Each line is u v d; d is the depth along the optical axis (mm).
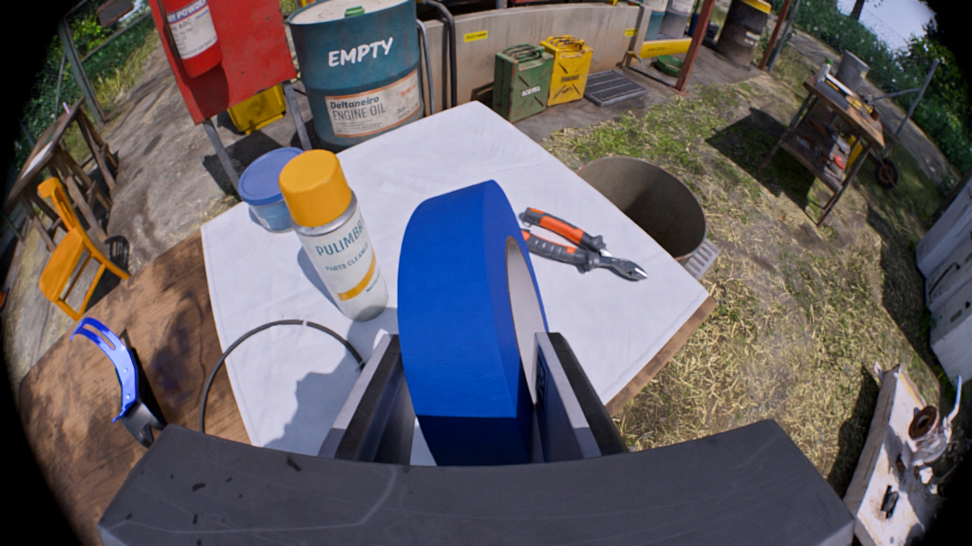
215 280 423
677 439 1111
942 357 1132
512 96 1943
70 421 234
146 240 1460
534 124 2142
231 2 829
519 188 557
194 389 329
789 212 1913
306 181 250
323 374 367
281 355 374
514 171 580
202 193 1691
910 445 778
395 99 1404
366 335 400
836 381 1218
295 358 374
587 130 2150
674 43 3197
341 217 285
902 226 2126
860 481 786
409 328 83
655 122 2324
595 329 424
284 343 381
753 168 2151
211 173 1798
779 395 1197
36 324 951
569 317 431
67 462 193
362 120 1392
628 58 2816
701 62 3376
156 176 1793
